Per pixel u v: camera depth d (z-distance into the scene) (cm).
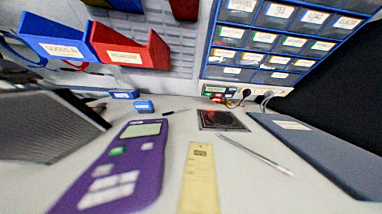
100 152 14.1
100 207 6.7
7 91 8.9
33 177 10.4
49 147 11.2
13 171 10.8
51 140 11.9
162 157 11.3
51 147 12.1
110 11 27.0
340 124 24.2
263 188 11.5
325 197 11.1
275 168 14.2
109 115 24.8
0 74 15.6
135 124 16.7
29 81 19.5
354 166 14.7
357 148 19.2
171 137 18.7
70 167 11.7
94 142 15.8
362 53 22.1
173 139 18.2
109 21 29.1
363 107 21.2
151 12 27.8
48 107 10.6
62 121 12.0
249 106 44.5
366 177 13.0
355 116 22.1
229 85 32.3
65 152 12.8
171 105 36.2
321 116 27.7
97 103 31.6
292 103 35.8
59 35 21.2
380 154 18.9
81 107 14.0
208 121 26.1
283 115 34.0
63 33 21.8
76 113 13.2
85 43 17.7
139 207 6.9
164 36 32.4
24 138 9.7
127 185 8.0
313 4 18.1
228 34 21.6
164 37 32.6
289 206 10.0
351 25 20.7
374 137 19.7
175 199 9.7
